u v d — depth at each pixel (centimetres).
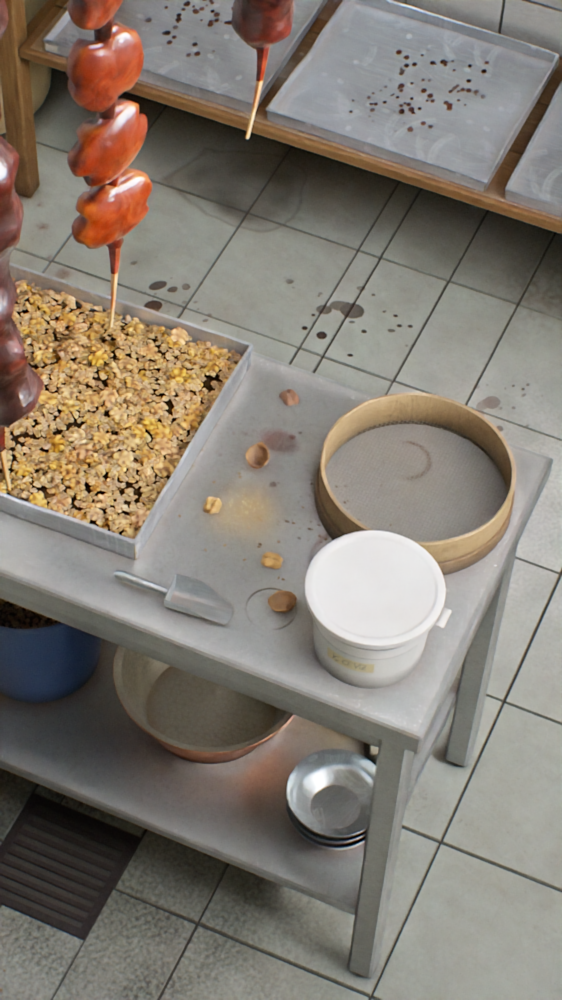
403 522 268.2
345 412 281.4
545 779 338.1
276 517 269.7
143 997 311.5
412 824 331.9
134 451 272.8
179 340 284.4
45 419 273.3
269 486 272.9
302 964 315.9
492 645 307.8
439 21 393.9
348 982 314.4
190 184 422.7
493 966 316.9
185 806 307.6
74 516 265.3
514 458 277.5
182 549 265.8
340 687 253.6
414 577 249.0
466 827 331.9
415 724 250.7
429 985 314.5
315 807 303.6
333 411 281.4
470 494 271.5
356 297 405.0
